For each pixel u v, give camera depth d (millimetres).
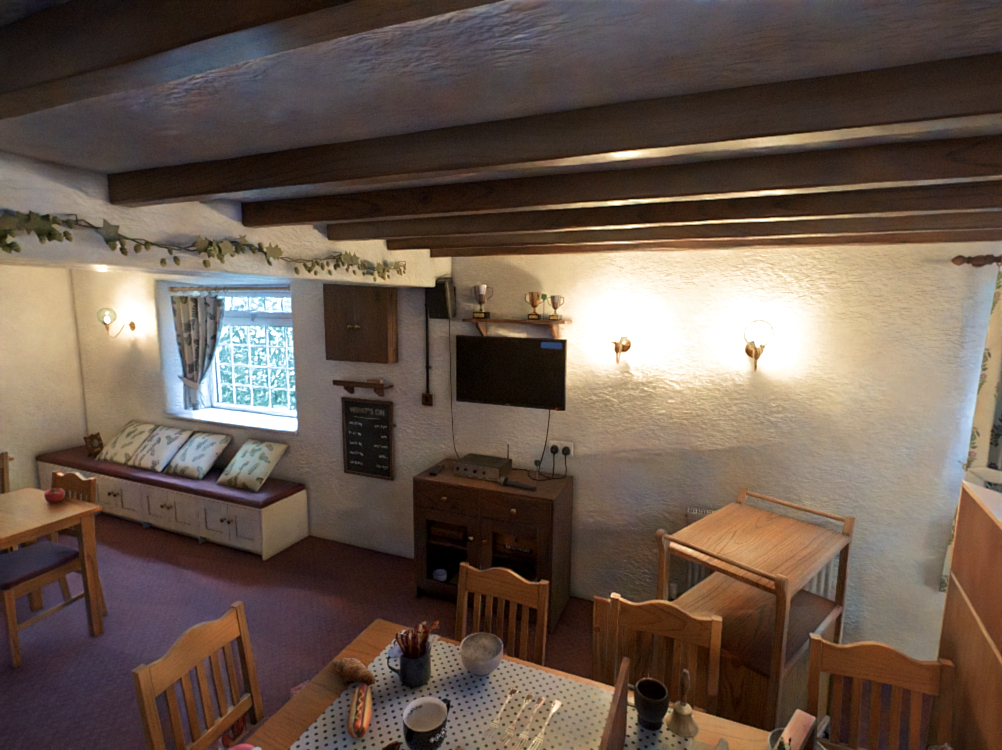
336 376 3780
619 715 1177
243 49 552
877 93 758
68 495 2988
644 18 633
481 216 1950
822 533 2090
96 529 4153
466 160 1019
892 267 2420
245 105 925
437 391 3463
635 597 3107
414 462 3612
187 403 4590
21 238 1260
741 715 1818
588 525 3168
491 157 997
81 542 2750
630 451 3009
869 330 2484
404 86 840
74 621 2963
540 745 1288
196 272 1774
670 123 869
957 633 1765
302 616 3028
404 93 867
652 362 2899
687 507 2924
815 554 1913
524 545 2945
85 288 4795
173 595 3233
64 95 680
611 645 1774
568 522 3107
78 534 2751
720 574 2347
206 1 520
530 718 1378
